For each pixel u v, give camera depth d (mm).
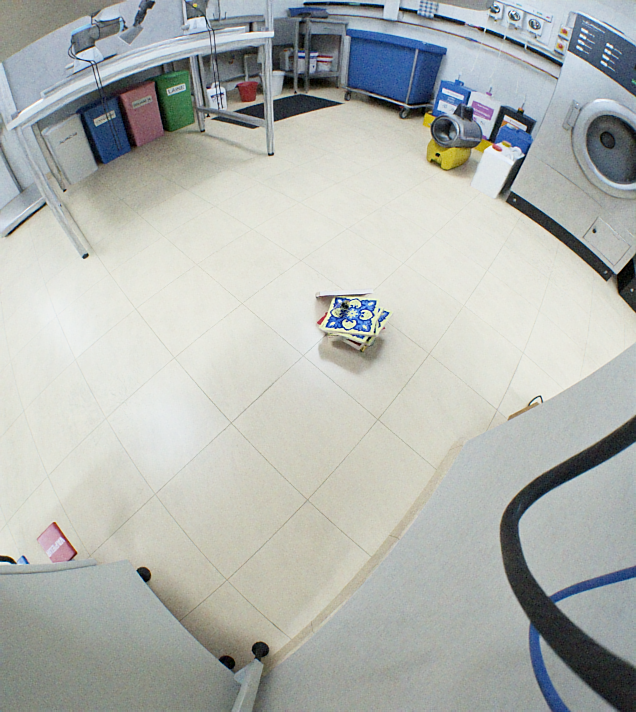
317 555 634
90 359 869
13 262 1147
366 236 1186
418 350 921
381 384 861
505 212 1405
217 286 1027
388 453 763
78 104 1406
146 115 1595
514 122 1547
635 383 210
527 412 479
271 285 1033
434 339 944
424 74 1738
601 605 89
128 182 1455
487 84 1653
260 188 1359
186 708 224
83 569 366
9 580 186
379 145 1713
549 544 204
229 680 375
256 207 1271
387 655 262
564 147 941
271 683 372
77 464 700
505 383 871
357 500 703
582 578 130
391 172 1505
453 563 341
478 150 1899
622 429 92
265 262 1089
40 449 705
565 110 780
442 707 120
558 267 1205
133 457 728
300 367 881
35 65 568
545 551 202
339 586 596
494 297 1056
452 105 1815
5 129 997
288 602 574
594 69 445
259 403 823
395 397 842
